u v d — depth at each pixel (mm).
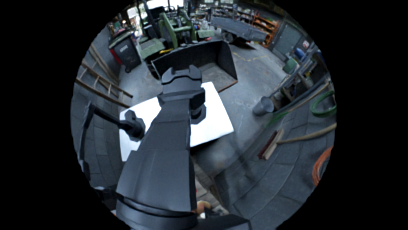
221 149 1017
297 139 286
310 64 291
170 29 690
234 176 635
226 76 1427
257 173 452
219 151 1007
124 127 401
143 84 1368
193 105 137
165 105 112
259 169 476
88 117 110
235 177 609
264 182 322
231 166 883
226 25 1556
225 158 975
